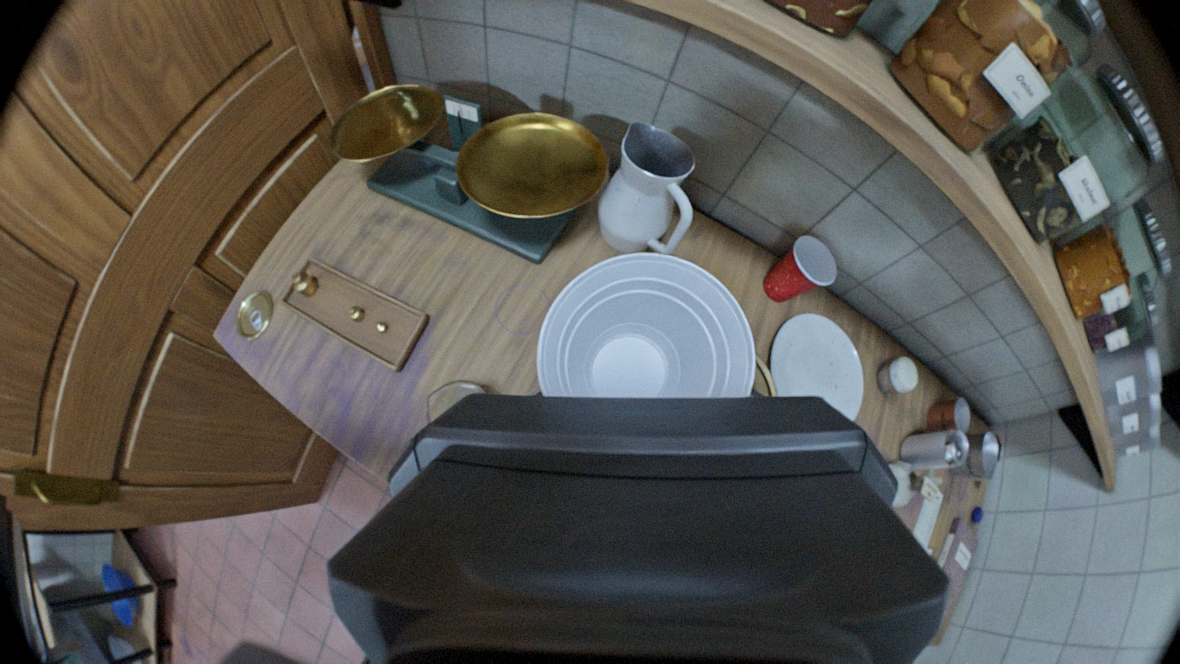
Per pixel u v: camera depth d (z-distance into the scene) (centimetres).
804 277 45.1
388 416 41.3
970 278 38.3
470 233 49.2
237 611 78.6
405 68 51.3
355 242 46.7
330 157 56.0
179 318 35.6
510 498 5.1
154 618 46.8
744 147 44.5
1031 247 15.8
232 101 27.2
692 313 15.8
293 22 27.3
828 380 52.2
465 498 5.0
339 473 109.5
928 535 48.0
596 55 40.0
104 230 14.9
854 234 47.0
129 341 24.6
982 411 59.9
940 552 47.5
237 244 43.4
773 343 52.8
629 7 31.5
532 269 49.8
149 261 25.3
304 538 98.9
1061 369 33.5
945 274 41.4
